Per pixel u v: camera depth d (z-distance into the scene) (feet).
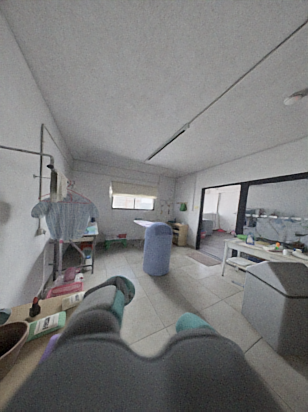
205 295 4.783
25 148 2.978
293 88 3.132
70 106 4.064
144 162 8.896
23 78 2.751
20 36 2.391
